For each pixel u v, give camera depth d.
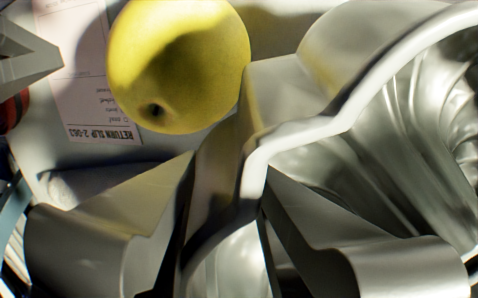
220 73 0.183
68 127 0.275
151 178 0.075
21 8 0.223
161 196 0.068
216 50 0.180
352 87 0.084
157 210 0.062
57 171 0.291
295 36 0.256
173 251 0.076
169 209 0.068
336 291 0.052
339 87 0.097
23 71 0.087
